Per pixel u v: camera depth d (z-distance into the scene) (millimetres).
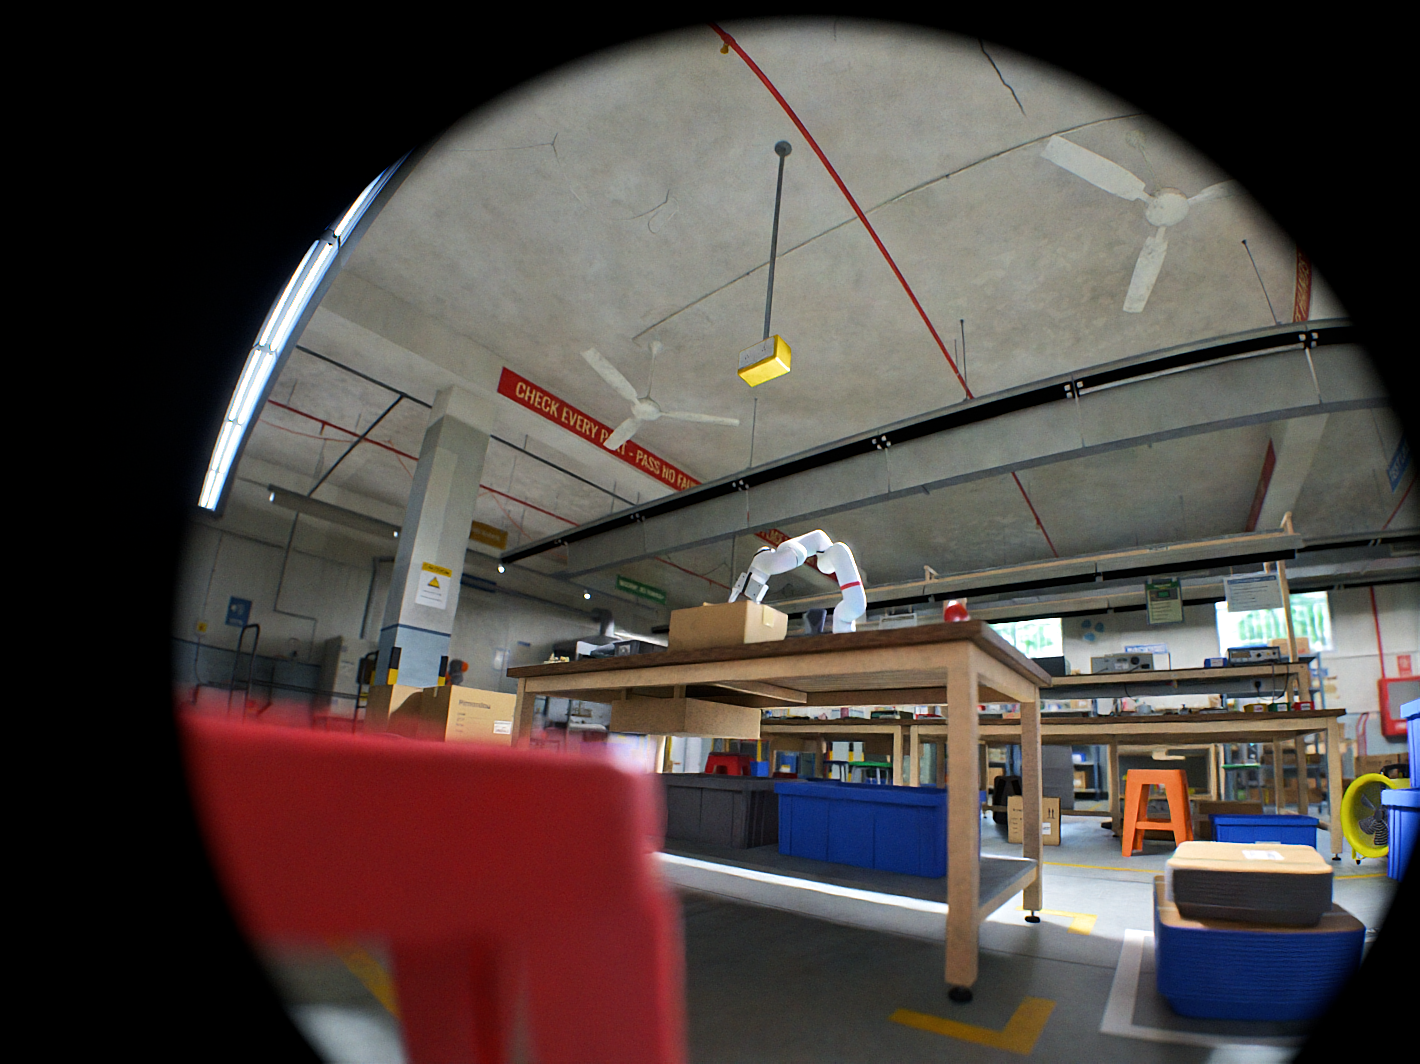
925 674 1611
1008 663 1388
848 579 1913
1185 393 2802
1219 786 7230
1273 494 4780
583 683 1845
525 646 8175
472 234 2899
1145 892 1924
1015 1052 808
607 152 2461
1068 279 3146
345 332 3167
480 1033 413
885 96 2169
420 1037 384
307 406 4465
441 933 181
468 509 3888
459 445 3842
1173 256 2854
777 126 2347
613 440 4195
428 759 191
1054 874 2305
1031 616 4701
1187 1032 827
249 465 5235
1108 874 2289
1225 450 4756
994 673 1302
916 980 1122
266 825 148
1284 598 3266
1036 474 5508
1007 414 3351
